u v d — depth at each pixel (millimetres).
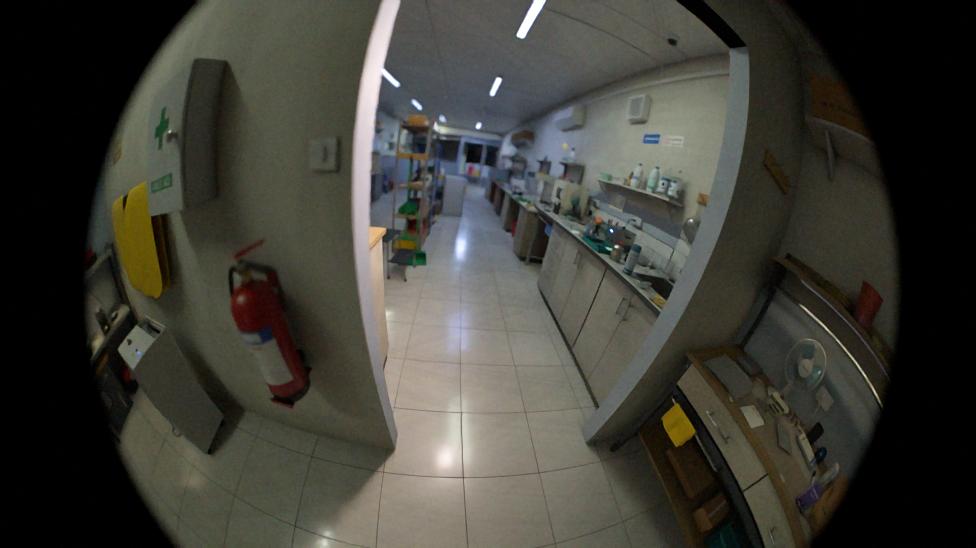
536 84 2985
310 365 684
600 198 2580
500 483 976
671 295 819
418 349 1706
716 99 897
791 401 482
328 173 416
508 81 3079
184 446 383
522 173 6016
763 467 308
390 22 313
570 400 1515
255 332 406
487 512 832
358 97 349
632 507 837
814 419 295
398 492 836
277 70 257
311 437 923
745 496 315
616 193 2263
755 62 244
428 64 2586
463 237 4068
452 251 3441
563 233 2249
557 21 1213
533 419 1352
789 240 607
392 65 2555
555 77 2533
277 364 476
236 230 422
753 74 278
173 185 196
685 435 678
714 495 618
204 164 269
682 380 823
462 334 1948
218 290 491
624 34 1093
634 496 896
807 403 375
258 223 431
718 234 598
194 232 377
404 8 1120
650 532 678
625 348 1263
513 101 4258
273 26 177
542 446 1193
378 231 1151
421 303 2214
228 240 428
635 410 1098
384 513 725
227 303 521
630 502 867
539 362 1808
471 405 1380
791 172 462
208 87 160
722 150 527
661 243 1650
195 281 452
